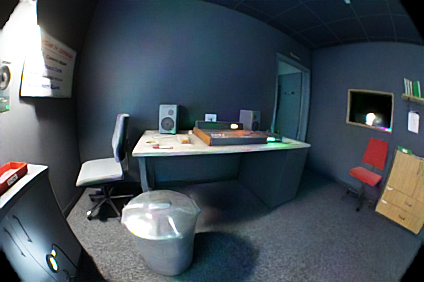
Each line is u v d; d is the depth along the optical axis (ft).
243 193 5.660
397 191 1.844
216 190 5.823
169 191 2.744
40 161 1.845
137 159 5.125
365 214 3.011
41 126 1.918
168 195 2.560
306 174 7.534
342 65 5.208
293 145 4.089
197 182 6.230
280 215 4.181
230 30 5.149
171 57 4.695
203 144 3.498
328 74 6.300
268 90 6.511
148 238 1.583
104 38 3.519
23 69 0.807
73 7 1.576
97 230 2.674
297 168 4.508
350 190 4.638
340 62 5.278
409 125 1.759
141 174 2.759
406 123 1.947
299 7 3.551
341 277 1.232
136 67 4.342
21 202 0.515
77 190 3.661
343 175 5.722
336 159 6.269
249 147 3.498
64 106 3.006
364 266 1.060
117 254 2.202
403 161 1.775
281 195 4.530
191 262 2.443
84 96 3.821
